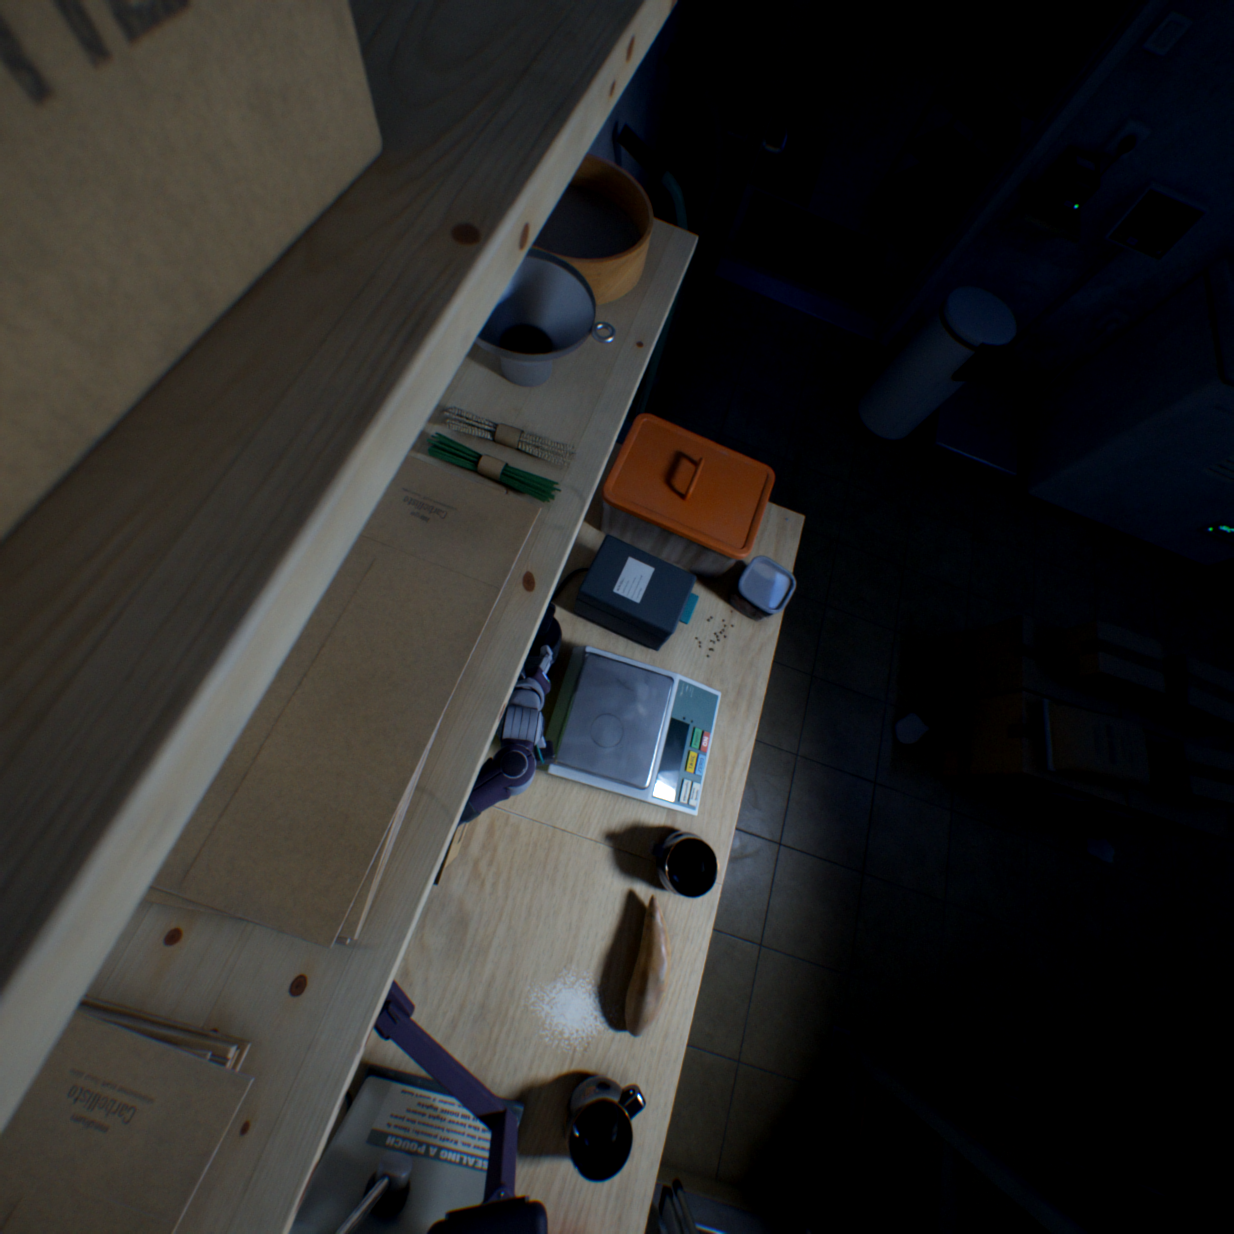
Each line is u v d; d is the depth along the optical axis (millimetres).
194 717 94
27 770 86
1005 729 1741
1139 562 2500
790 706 1951
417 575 407
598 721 830
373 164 144
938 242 2662
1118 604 2392
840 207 3001
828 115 3289
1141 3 1527
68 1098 280
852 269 2834
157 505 104
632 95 1065
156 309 105
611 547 882
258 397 115
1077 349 2422
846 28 2872
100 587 97
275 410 115
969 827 1919
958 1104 1513
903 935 1754
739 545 914
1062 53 2295
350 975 341
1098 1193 1166
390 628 390
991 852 1902
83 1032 289
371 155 140
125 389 105
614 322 564
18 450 92
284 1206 301
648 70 1113
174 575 100
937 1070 1640
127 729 90
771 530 1112
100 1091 283
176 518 103
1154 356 2048
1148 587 2458
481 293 146
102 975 320
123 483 104
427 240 138
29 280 84
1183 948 1910
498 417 499
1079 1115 1668
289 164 120
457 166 149
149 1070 289
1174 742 1648
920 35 3845
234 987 329
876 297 2793
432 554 414
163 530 102
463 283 136
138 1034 294
